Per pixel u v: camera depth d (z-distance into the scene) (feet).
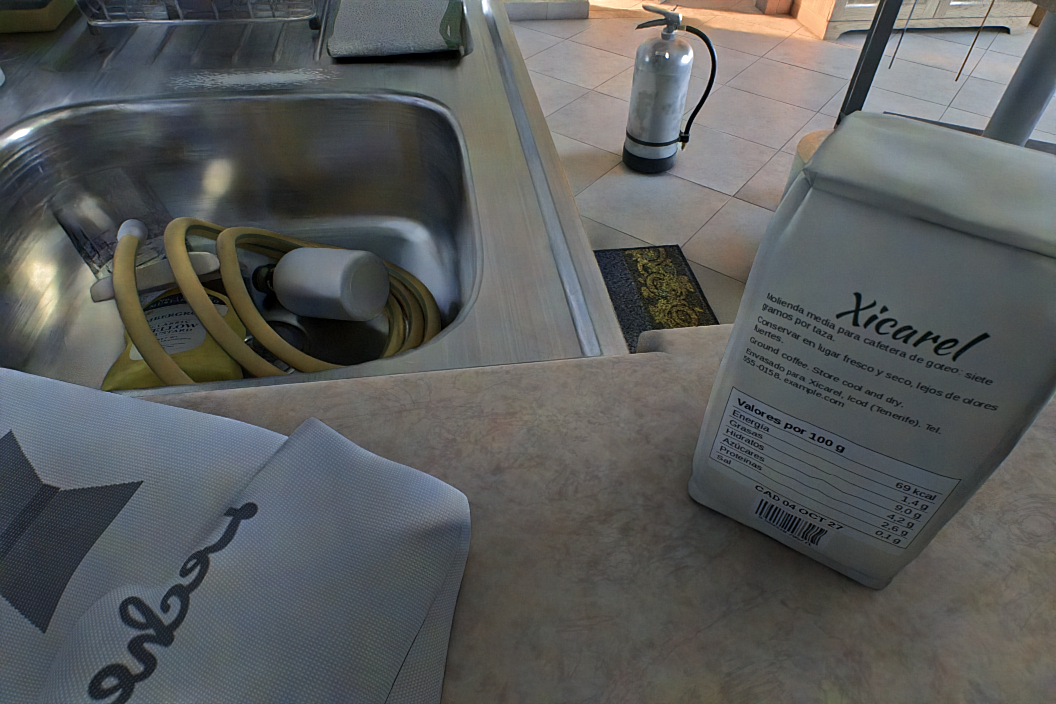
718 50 10.190
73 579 0.797
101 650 0.693
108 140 2.168
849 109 5.657
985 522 0.948
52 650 0.738
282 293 2.065
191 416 0.970
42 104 2.070
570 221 1.636
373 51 2.376
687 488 0.976
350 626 0.719
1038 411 0.620
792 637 0.823
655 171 7.418
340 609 0.728
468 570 0.875
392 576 0.761
